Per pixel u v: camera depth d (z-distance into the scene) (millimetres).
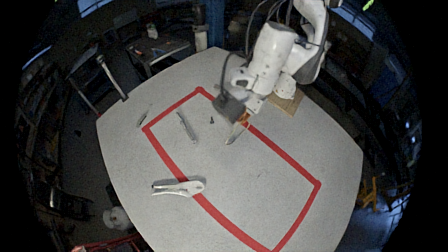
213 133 593
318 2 142
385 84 1358
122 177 454
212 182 473
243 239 344
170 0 3948
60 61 1571
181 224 375
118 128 598
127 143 551
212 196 443
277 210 401
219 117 642
